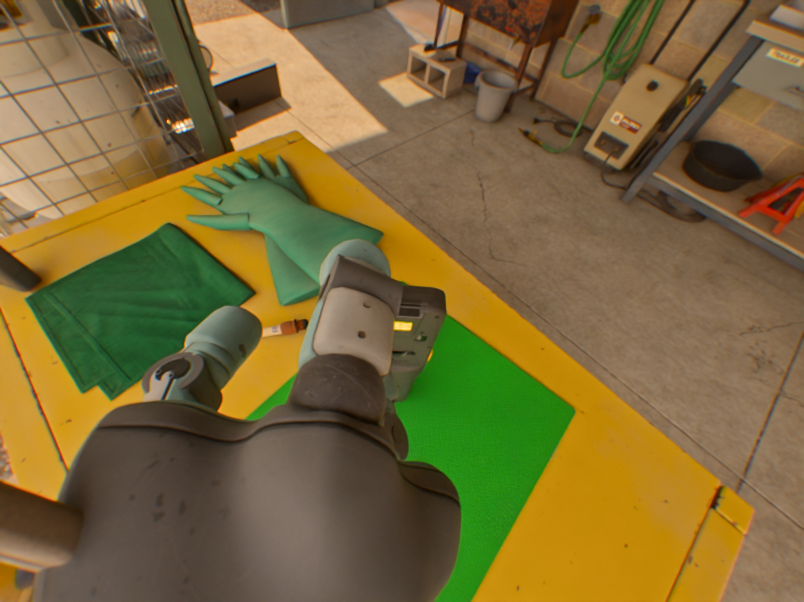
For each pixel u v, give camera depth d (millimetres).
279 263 483
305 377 81
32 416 369
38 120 543
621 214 2024
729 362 1536
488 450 388
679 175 1903
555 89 2541
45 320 426
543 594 325
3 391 380
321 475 66
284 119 2248
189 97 599
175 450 72
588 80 2360
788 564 1134
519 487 370
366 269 111
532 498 368
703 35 1863
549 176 2163
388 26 3190
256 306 465
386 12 3366
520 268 1729
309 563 64
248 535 66
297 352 434
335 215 508
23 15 603
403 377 334
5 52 506
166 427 74
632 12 1943
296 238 474
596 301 1658
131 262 480
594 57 2267
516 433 401
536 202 2016
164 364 140
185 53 554
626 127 2032
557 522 358
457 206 1938
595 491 377
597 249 1849
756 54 1414
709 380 1479
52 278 461
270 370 419
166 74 2419
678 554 352
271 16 3088
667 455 405
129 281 463
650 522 365
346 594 63
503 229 1870
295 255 462
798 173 1791
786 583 1105
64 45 578
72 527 62
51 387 387
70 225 511
